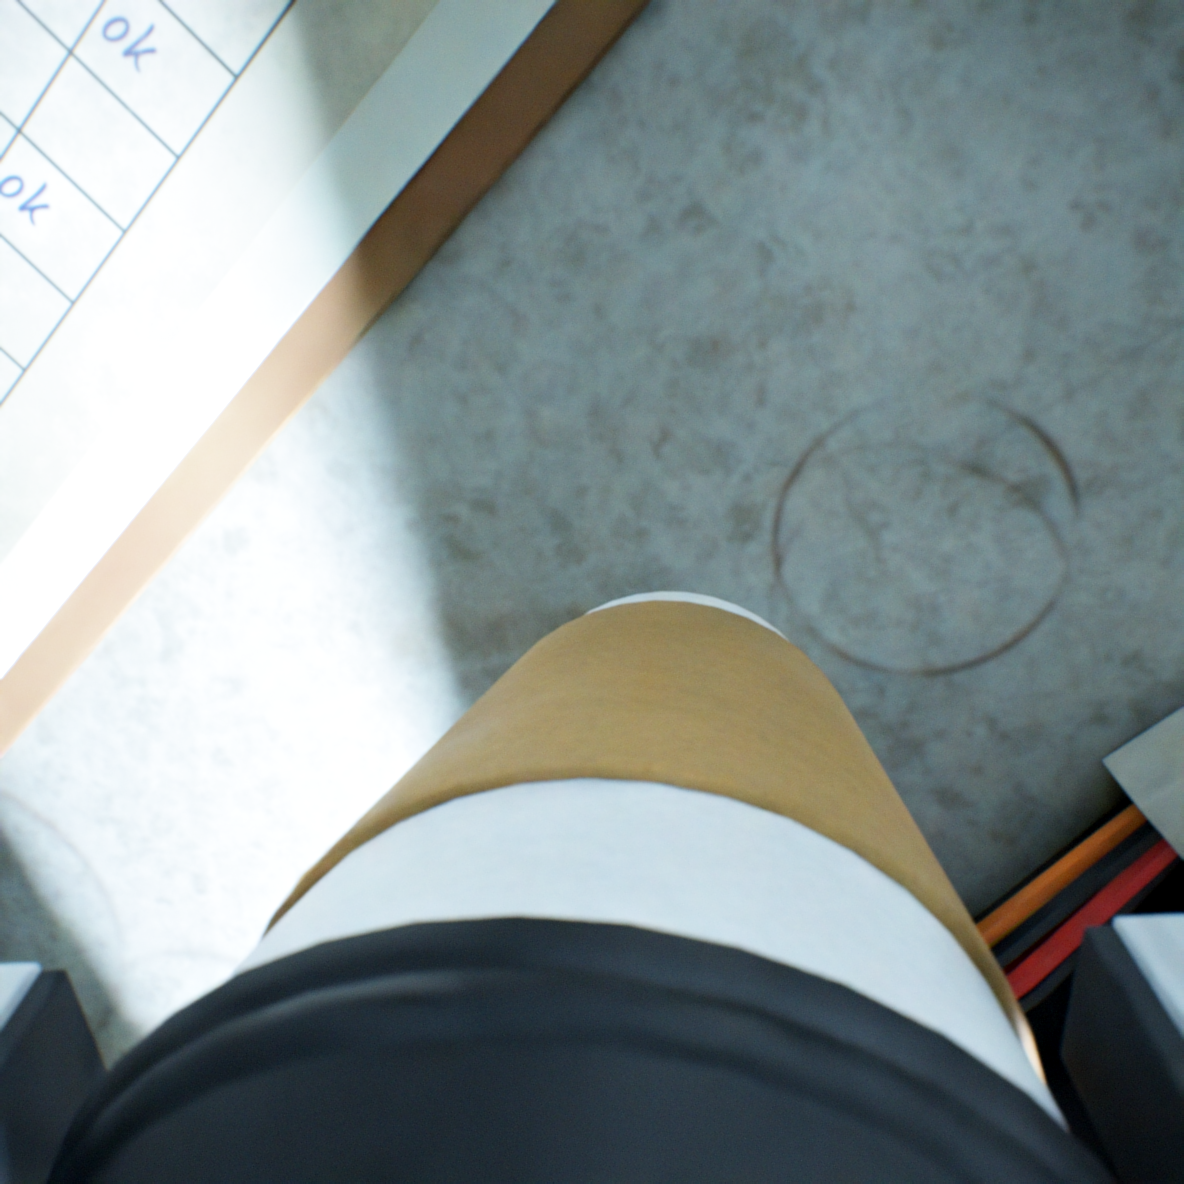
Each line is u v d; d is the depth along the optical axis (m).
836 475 0.132
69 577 0.147
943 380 0.127
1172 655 0.134
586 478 0.137
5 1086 0.059
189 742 0.159
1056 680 0.137
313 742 0.156
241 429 0.138
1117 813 0.134
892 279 0.124
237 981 0.051
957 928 0.068
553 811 0.063
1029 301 0.123
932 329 0.125
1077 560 0.132
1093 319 0.122
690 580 0.139
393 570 0.145
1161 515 0.129
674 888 0.053
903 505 0.132
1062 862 0.132
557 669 0.096
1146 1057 0.056
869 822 0.071
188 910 0.169
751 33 0.117
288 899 0.074
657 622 0.110
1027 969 0.128
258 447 0.138
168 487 0.142
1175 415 0.125
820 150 0.120
